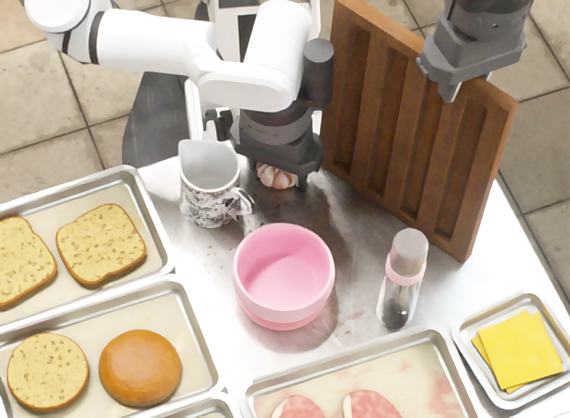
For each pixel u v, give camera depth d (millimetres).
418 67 1616
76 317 1796
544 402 1777
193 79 1672
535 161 2976
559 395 1782
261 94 1648
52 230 1858
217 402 1744
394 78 1682
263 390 1763
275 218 1885
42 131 2961
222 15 2097
